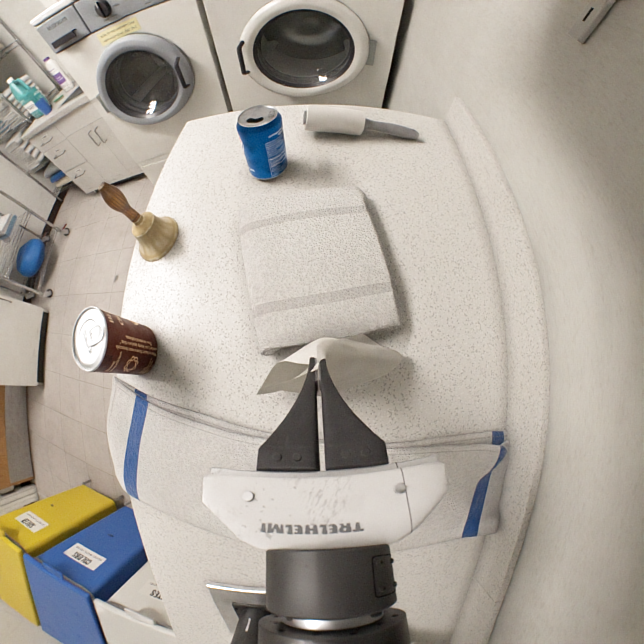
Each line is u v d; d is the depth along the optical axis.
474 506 0.259
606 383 0.145
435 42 0.366
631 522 0.066
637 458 0.085
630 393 0.111
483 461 0.273
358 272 0.297
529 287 0.271
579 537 0.108
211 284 0.333
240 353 0.315
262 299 0.289
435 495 0.087
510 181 0.304
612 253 0.139
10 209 0.842
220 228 0.352
